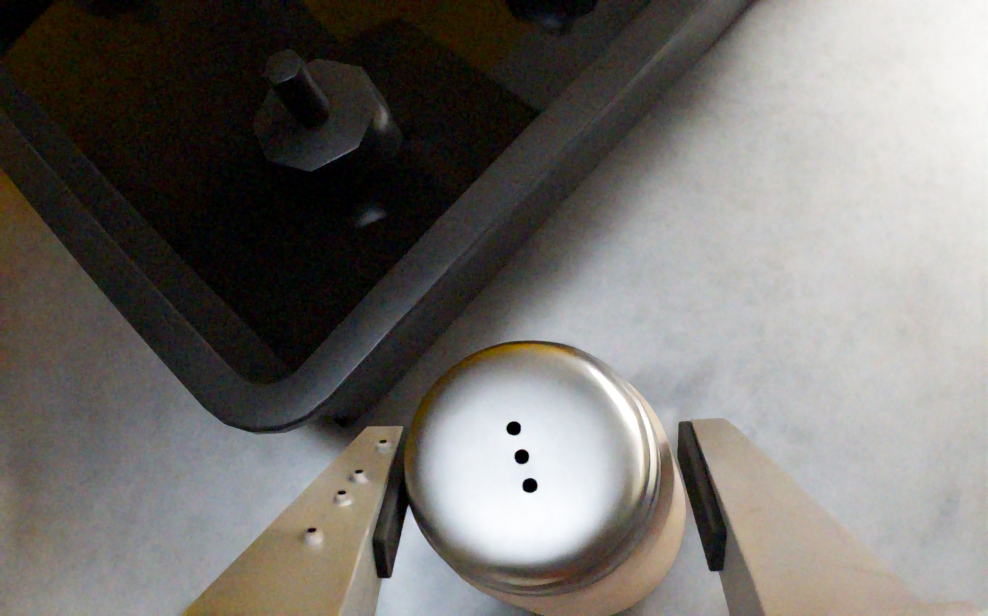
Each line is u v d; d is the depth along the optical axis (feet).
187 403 0.823
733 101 0.835
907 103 0.807
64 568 0.789
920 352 0.731
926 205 0.772
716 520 0.378
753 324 0.763
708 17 0.769
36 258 0.910
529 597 0.455
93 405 0.839
